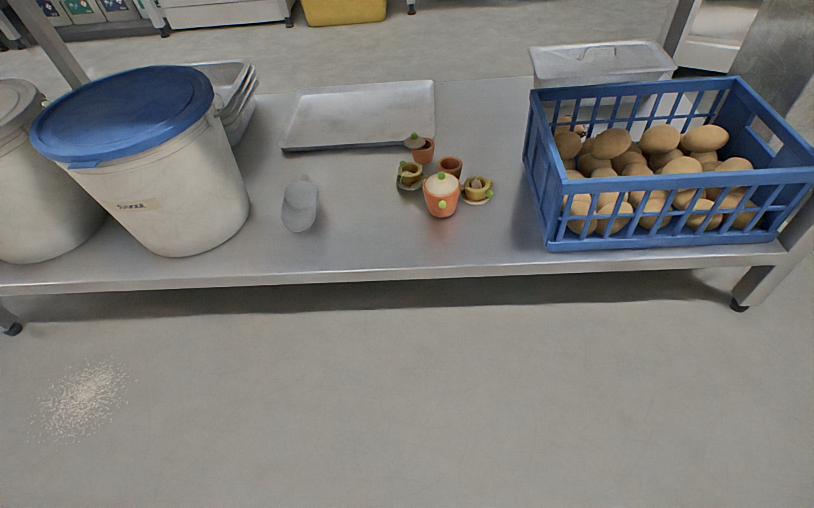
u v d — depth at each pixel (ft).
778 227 2.438
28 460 2.686
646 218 2.502
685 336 2.870
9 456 2.713
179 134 2.257
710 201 2.492
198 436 2.697
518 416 2.615
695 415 2.535
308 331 3.139
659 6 6.391
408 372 2.863
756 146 2.536
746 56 2.970
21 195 2.565
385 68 5.783
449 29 6.453
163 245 2.716
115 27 7.334
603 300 3.107
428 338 3.020
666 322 2.950
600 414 2.583
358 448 2.569
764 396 2.574
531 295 3.187
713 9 4.978
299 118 3.839
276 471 2.522
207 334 3.195
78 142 2.175
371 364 2.924
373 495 2.397
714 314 2.960
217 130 2.543
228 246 2.857
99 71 6.474
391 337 3.050
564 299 3.140
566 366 2.800
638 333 2.913
